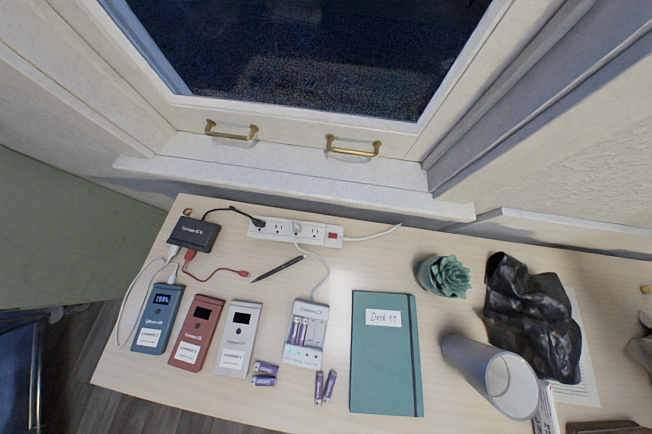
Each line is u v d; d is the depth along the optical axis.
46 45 0.181
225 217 0.430
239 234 0.415
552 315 0.309
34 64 0.178
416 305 0.366
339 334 0.344
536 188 0.255
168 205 0.783
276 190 0.311
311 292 0.372
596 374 0.320
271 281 0.378
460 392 0.312
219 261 0.391
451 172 0.258
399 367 0.315
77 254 0.596
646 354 0.327
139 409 0.811
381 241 0.415
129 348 0.325
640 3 0.093
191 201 0.444
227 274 0.381
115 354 0.321
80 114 0.226
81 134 0.307
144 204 0.810
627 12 0.098
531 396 0.227
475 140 0.219
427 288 0.344
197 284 0.372
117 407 0.810
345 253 0.403
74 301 0.599
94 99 0.231
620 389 0.310
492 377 0.278
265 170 0.325
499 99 0.189
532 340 0.279
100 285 0.675
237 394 0.305
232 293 0.367
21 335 0.735
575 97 0.127
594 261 0.405
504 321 0.308
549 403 0.275
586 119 0.134
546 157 0.177
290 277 0.382
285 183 0.315
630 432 0.261
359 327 0.338
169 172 0.319
